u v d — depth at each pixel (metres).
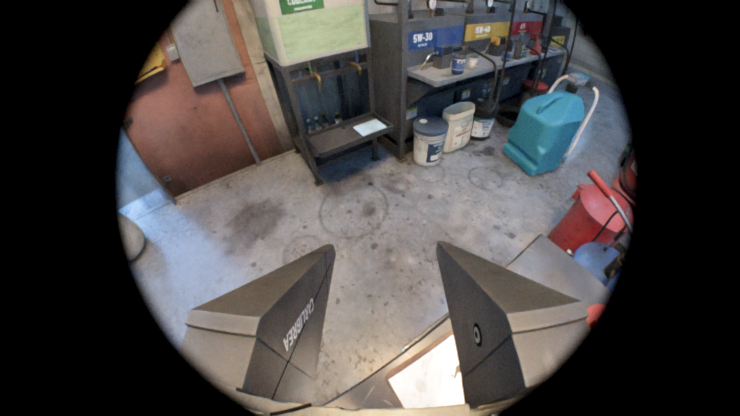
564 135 1.674
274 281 0.087
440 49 1.623
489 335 0.066
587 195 1.129
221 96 1.780
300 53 1.332
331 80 2.248
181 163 1.877
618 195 1.105
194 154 1.905
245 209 1.840
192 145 1.855
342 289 1.332
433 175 2.016
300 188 1.989
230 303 0.067
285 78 1.367
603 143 2.258
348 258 1.479
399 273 1.387
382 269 1.412
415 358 0.358
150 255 1.521
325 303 0.123
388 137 2.486
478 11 2.070
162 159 1.760
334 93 2.345
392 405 0.311
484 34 1.956
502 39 1.890
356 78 2.372
